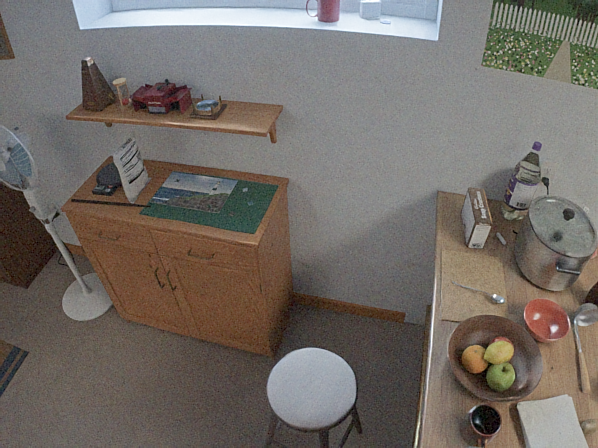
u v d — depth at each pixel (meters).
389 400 1.975
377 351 2.177
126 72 1.639
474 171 1.553
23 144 1.647
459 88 1.349
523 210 1.461
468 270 1.340
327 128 1.599
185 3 1.614
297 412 1.303
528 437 0.914
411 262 1.976
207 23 1.430
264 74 1.506
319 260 2.133
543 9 1.085
